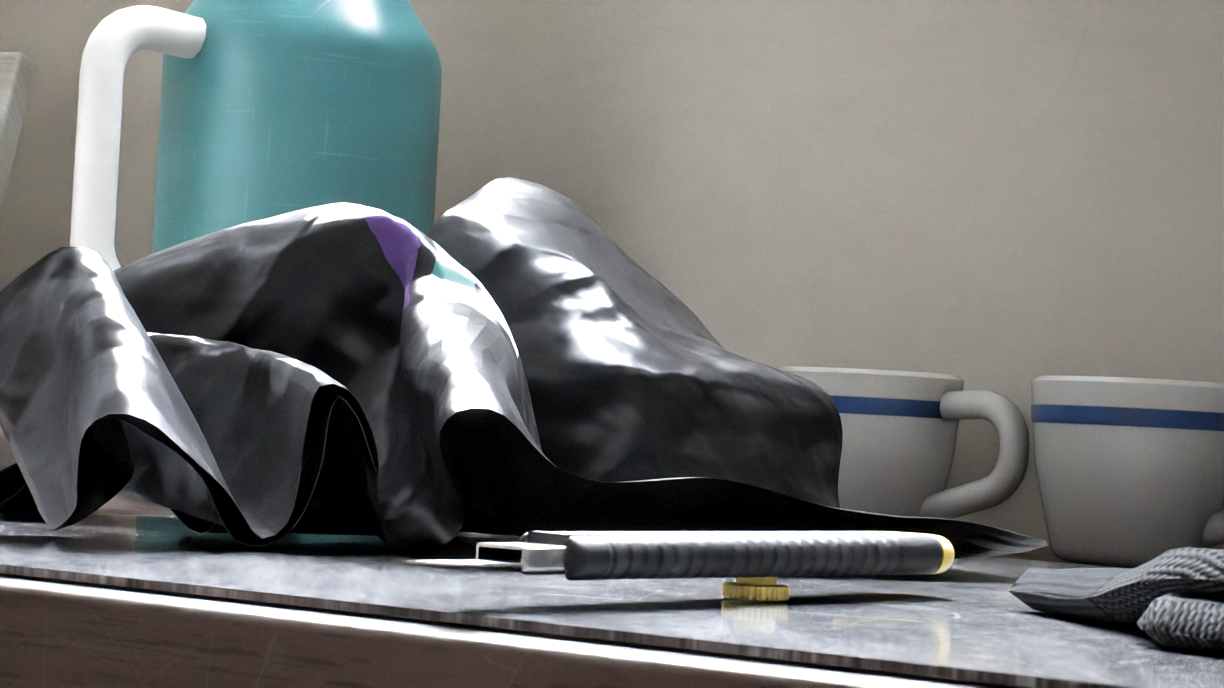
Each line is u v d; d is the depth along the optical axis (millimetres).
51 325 540
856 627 398
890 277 815
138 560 473
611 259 645
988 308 794
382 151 801
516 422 508
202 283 594
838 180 828
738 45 854
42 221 1048
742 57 853
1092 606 429
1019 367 786
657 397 610
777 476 631
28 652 421
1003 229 792
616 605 419
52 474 540
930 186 808
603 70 886
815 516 546
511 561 397
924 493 741
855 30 828
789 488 635
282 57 790
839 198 828
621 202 878
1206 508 691
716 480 526
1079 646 383
